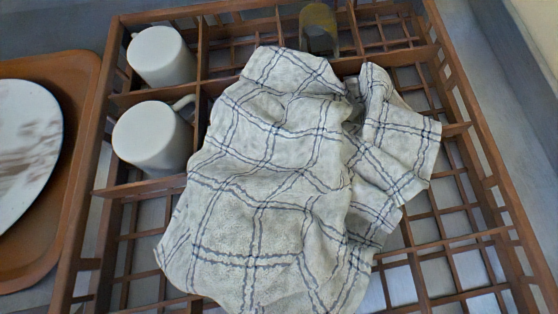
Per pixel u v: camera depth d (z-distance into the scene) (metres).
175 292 0.426
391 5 0.632
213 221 0.334
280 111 0.434
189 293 0.358
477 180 0.470
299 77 0.479
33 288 0.428
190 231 0.343
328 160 0.380
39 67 0.584
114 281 0.422
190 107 0.558
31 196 0.464
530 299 0.395
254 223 0.341
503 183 0.406
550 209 0.477
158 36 0.511
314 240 0.352
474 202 0.470
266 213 0.360
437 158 0.514
